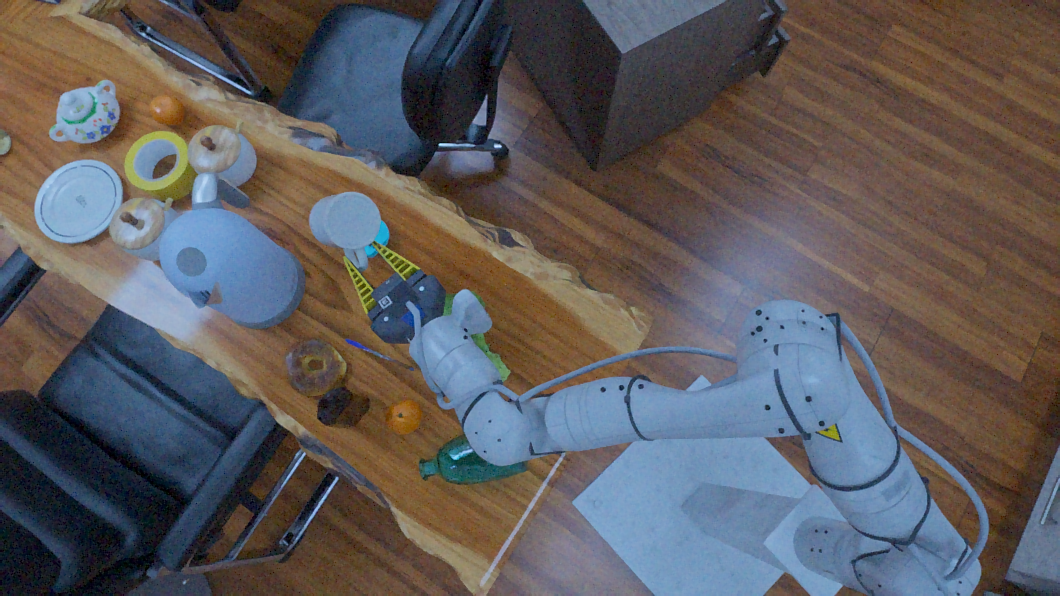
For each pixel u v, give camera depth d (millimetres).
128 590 1041
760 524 1133
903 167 1960
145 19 2115
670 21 1353
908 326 1824
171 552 1024
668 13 1359
